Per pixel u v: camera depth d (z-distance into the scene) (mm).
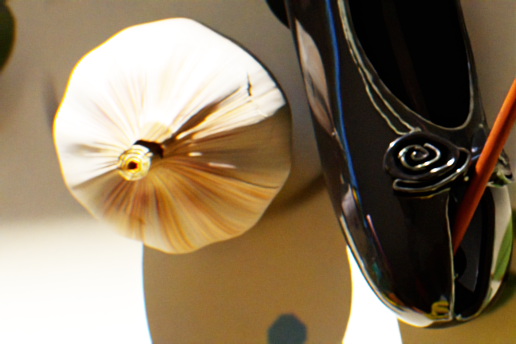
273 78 274
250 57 270
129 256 296
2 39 320
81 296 296
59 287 298
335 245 285
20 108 314
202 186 261
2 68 318
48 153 309
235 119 261
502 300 274
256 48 303
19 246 304
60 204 304
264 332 284
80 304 296
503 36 290
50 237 302
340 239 286
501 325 272
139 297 293
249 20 306
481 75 288
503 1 292
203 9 309
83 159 262
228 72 262
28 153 310
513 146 282
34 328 297
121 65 261
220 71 262
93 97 260
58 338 295
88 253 299
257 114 264
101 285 296
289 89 298
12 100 315
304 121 295
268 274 287
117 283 295
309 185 291
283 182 275
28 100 314
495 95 286
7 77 317
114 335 292
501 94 286
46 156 308
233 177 262
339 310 281
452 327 274
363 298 281
